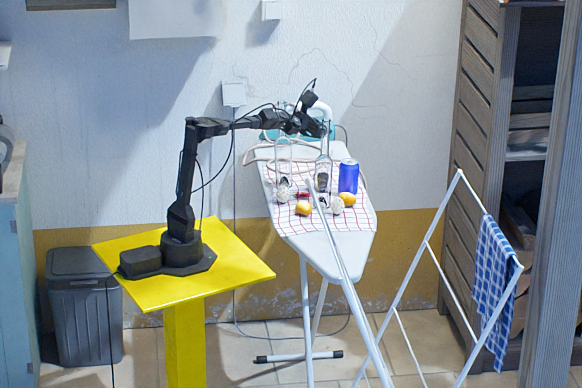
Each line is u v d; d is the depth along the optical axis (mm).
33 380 4073
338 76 4184
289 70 4147
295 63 4138
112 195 4285
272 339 4503
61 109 4099
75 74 4045
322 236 3474
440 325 4610
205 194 4336
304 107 3577
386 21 4110
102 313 4215
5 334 3966
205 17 3855
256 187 4351
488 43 3835
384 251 4562
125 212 4325
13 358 4017
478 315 4180
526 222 4258
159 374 4290
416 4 4096
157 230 3616
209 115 4187
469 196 4156
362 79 4203
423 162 4399
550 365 2923
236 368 4329
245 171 4313
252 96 4175
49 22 3945
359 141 4320
